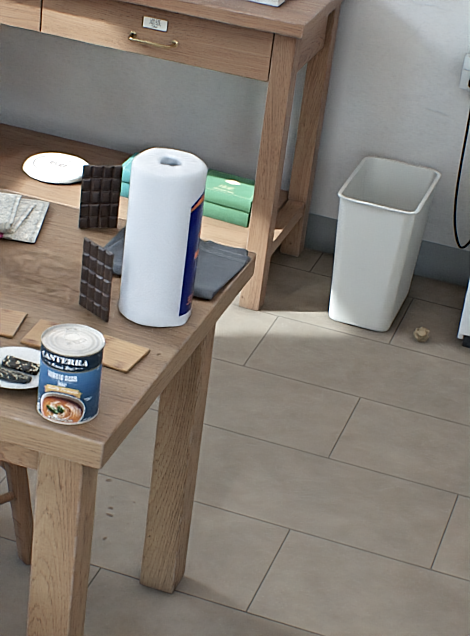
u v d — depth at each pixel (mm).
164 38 3756
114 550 3015
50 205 2749
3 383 2163
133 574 2954
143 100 4352
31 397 2161
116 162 4341
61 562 2250
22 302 2410
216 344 3810
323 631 2866
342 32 4075
